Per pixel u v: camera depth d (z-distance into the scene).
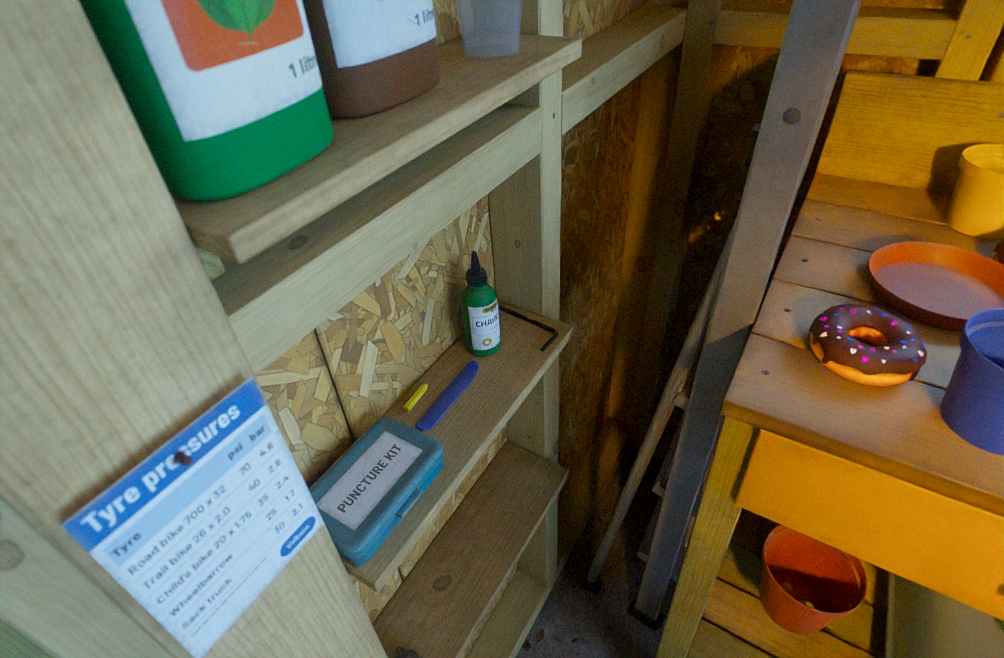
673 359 1.364
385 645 0.704
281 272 0.353
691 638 0.869
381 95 0.363
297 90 0.292
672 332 1.319
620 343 1.365
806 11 0.432
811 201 0.805
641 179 1.090
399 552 0.484
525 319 0.714
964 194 0.695
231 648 0.383
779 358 0.565
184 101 0.249
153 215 0.254
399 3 0.348
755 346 0.581
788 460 0.546
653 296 1.197
